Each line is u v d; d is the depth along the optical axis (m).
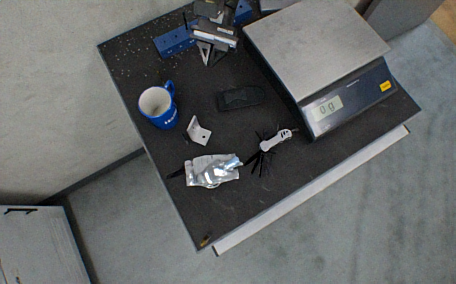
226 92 0.608
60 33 0.599
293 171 0.569
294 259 1.414
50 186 1.301
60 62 0.673
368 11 1.293
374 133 0.596
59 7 0.543
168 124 0.569
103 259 1.416
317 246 1.434
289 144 0.589
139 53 0.669
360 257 1.413
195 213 0.542
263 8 0.693
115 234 1.458
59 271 1.120
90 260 1.414
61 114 0.860
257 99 0.602
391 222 1.471
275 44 0.569
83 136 1.056
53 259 1.125
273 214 0.593
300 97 0.527
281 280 1.380
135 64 0.658
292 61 0.555
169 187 0.559
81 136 1.048
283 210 0.595
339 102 0.563
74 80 0.757
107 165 1.464
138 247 1.436
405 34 1.895
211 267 1.403
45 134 0.906
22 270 0.931
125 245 1.439
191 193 0.555
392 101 0.623
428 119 1.675
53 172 1.188
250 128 0.601
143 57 0.665
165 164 0.575
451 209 1.490
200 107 0.619
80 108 0.887
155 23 0.700
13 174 1.016
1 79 0.615
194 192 0.556
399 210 1.492
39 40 0.585
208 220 0.537
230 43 0.476
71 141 1.040
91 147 1.176
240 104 0.597
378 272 1.388
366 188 1.534
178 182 0.562
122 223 1.477
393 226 1.464
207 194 0.554
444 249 1.419
